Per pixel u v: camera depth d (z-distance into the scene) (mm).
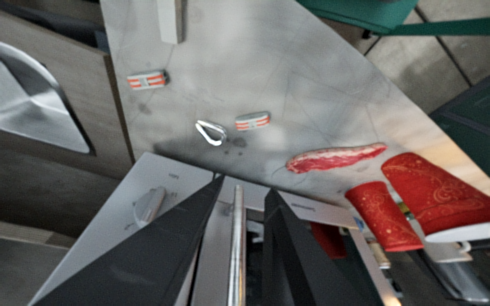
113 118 272
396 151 173
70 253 91
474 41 636
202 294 108
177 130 171
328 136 163
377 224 196
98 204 403
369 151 165
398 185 166
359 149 167
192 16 90
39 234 185
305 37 96
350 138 163
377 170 206
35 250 284
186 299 102
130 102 143
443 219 118
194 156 205
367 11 481
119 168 414
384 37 672
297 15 87
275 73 117
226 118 155
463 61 706
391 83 113
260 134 169
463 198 114
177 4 80
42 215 327
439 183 131
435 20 599
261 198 209
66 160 401
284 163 206
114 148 344
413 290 694
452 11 569
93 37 630
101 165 409
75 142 365
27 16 404
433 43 664
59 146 346
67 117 391
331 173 218
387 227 185
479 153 705
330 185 245
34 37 168
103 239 104
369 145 167
